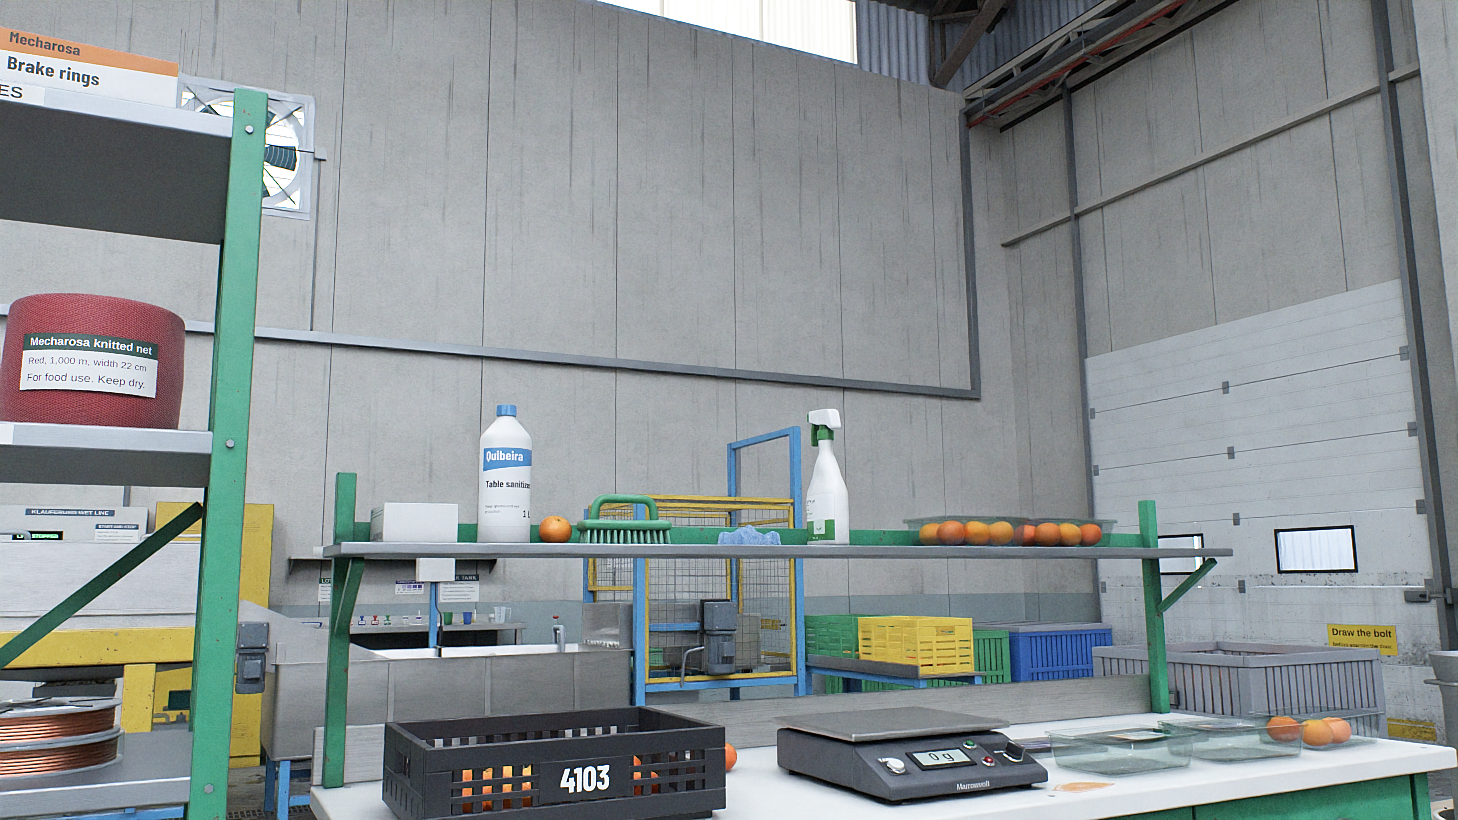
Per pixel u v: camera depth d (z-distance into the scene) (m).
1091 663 9.421
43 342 1.318
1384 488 7.581
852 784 1.580
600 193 9.371
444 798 1.285
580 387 9.033
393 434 8.287
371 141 8.531
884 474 10.305
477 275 8.767
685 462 9.374
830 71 10.698
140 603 4.624
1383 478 7.594
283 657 4.818
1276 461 8.350
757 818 1.441
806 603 9.719
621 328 9.279
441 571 6.048
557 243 9.123
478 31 9.072
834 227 10.451
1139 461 9.557
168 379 1.406
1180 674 6.085
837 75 10.731
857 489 10.141
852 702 2.172
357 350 8.255
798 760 1.720
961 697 2.294
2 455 1.267
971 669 5.279
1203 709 5.939
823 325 10.230
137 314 1.371
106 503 7.358
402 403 8.351
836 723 1.701
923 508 10.456
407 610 8.150
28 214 1.612
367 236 8.411
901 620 5.270
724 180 9.961
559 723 1.649
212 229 1.688
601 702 5.434
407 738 1.389
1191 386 9.106
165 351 1.403
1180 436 9.176
